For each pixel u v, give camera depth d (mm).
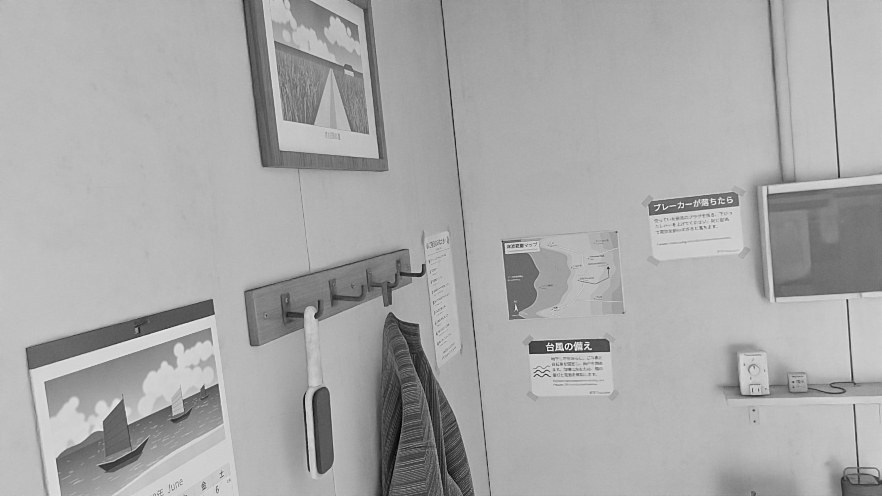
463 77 1928
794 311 1761
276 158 981
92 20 700
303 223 1083
